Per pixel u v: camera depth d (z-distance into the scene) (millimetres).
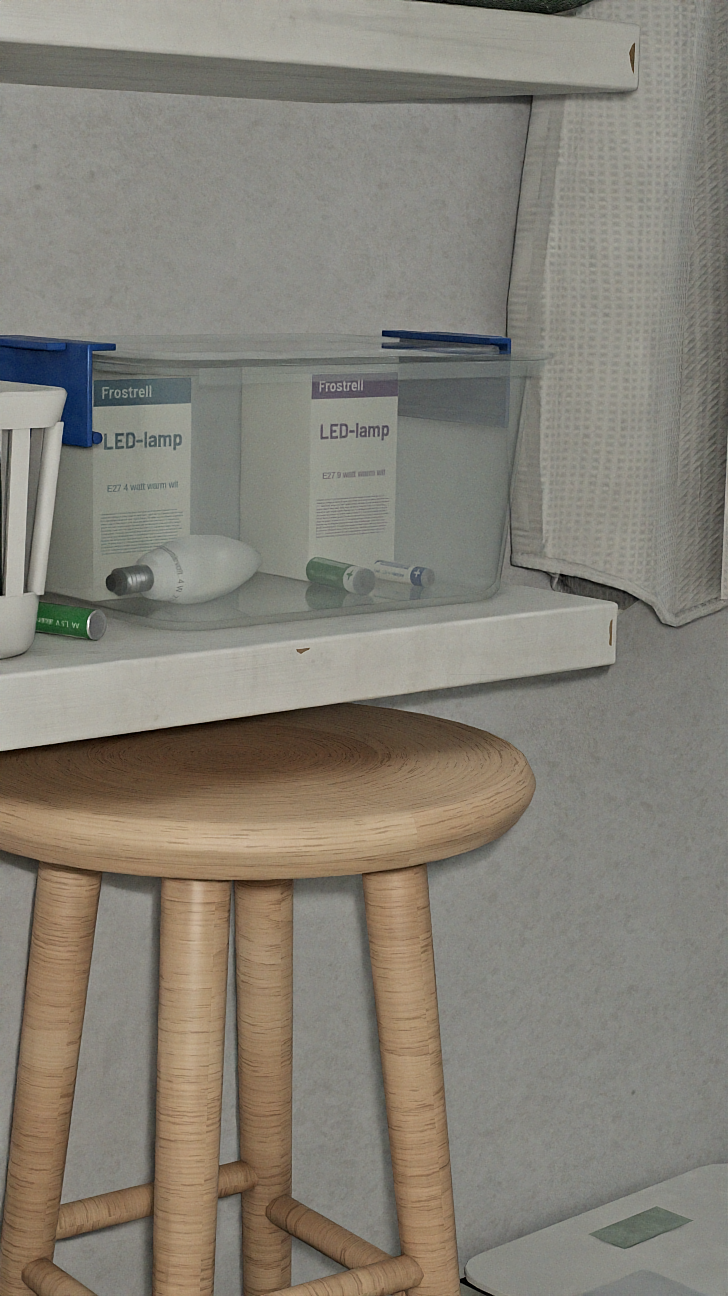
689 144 1495
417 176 1482
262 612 1216
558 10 1207
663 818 1720
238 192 1396
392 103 1461
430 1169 1225
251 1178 1353
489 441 1555
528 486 1502
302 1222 1334
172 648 1106
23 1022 1254
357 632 1163
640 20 1461
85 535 1210
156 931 1437
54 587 1236
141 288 1362
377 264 1472
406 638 1181
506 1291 1578
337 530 1305
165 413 1224
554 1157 1699
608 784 1677
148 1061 1448
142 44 1030
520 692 1607
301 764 1196
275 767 1188
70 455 1213
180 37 1043
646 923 1725
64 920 1230
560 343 1484
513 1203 1678
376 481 1318
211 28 1052
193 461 1404
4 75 1214
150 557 1191
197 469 1406
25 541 1089
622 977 1717
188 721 1101
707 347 1547
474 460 1549
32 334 1320
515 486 1513
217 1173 1152
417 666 1188
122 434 1208
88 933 1239
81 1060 1415
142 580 1184
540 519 1502
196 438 1402
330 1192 1562
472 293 1526
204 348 1397
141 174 1350
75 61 1099
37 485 1080
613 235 1475
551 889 1655
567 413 1493
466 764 1201
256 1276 1374
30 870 1371
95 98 1323
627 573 1514
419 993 1210
